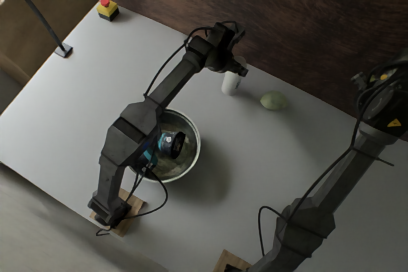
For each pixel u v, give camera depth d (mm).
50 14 1194
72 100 955
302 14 693
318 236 472
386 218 844
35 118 933
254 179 877
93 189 862
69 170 879
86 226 1343
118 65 999
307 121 940
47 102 952
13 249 618
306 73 887
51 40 1273
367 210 850
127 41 1032
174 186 867
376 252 813
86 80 979
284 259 486
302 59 841
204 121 936
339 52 737
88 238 1132
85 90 967
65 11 1263
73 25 1361
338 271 795
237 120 939
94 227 1430
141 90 969
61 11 1242
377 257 809
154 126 517
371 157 389
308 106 958
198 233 825
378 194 866
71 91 966
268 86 980
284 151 907
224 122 936
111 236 1445
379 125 366
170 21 1018
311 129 932
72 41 1032
